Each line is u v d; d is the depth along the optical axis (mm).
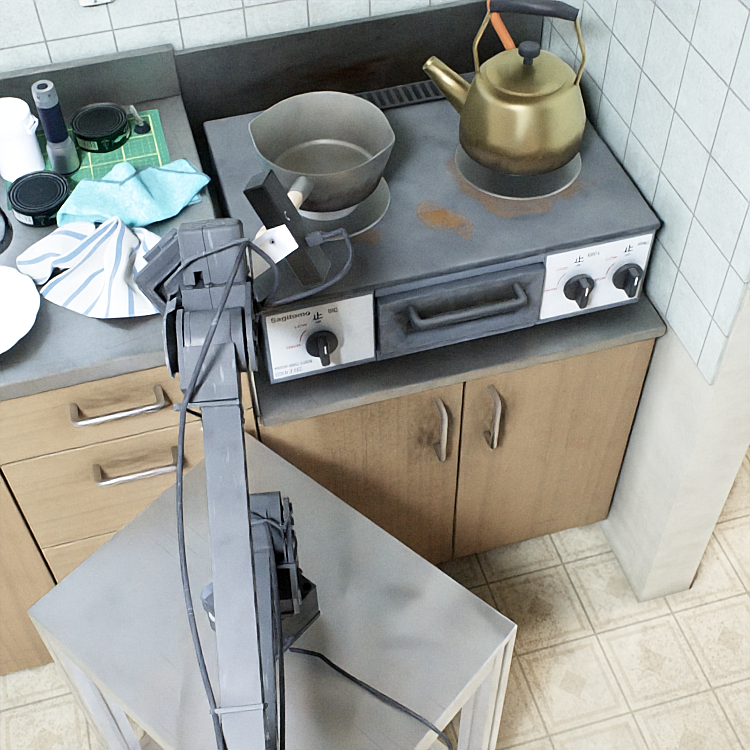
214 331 842
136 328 1335
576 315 1542
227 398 869
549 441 1714
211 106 1702
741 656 1868
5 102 1490
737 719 1794
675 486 1671
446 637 1217
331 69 1711
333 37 1669
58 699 1857
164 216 1458
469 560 2013
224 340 882
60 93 1608
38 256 1387
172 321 933
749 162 1253
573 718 1804
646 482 1781
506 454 1708
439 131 1584
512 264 1423
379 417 1545
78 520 1535
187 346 881
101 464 1456
